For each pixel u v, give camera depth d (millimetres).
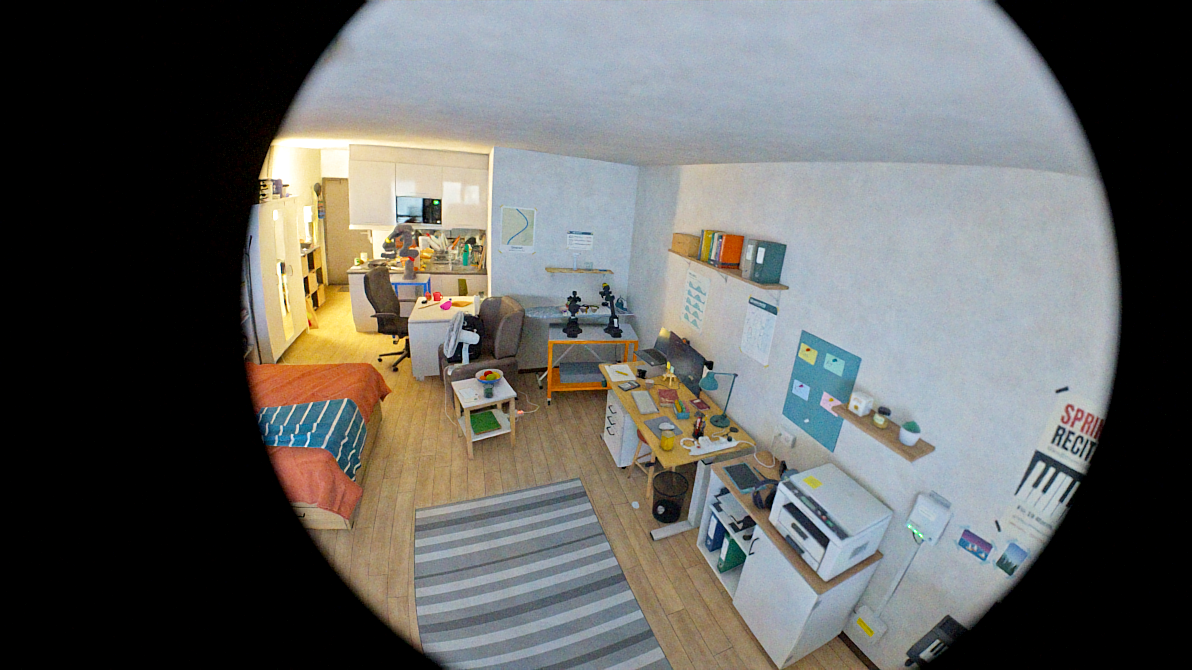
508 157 3765
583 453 3298
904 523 1654
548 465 3085
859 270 1895
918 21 484
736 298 2804
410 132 2841
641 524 2634
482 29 721
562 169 4046
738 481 2152
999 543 1267
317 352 4143
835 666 1740
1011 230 1283
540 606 1929
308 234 5546
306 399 2370
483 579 2017
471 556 2148
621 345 5040
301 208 5272
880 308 1794
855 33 569
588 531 2501
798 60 730
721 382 2994
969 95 713
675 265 3650
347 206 6329
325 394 2493
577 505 2713
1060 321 1142
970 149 1156
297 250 4199
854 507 1650
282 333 3761
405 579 1885
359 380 2777
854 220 1912
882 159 1678
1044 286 1189
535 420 3662
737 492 2073
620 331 4041
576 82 1104
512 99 1415
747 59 769
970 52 530
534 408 3857
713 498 2359
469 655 1558
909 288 1662
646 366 3470
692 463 3363
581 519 2593
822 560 1558
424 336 3844
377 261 5149
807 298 2204
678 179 3569
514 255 4088
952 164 1463
